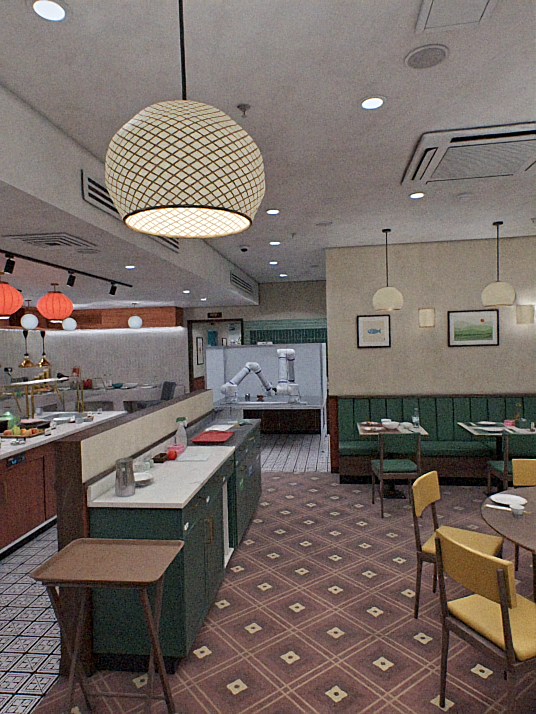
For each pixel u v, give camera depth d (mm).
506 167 3427
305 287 9633
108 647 2641
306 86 2325
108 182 1219
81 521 2582
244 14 1816
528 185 3969
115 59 2076
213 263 6115
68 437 2681
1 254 3960
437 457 5693
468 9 1805
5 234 3278
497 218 5031
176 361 10048
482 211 4730
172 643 2591
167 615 2589
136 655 2631
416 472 4791
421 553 3003
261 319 9776
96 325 9780
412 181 3667
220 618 3106
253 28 1895
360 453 5791
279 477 6262
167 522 2570
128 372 10198
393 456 5422
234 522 3946
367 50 2058
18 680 2610
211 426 4822
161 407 3855
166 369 10084
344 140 2955
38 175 2511
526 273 5985
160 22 1849
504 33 1985
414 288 6168
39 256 4077
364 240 5911
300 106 2517
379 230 5396
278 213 4563
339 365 6331
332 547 4110
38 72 2165
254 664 2661
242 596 3363
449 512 4869
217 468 3285
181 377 10047
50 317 5728
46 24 1853
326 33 1938
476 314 6070
